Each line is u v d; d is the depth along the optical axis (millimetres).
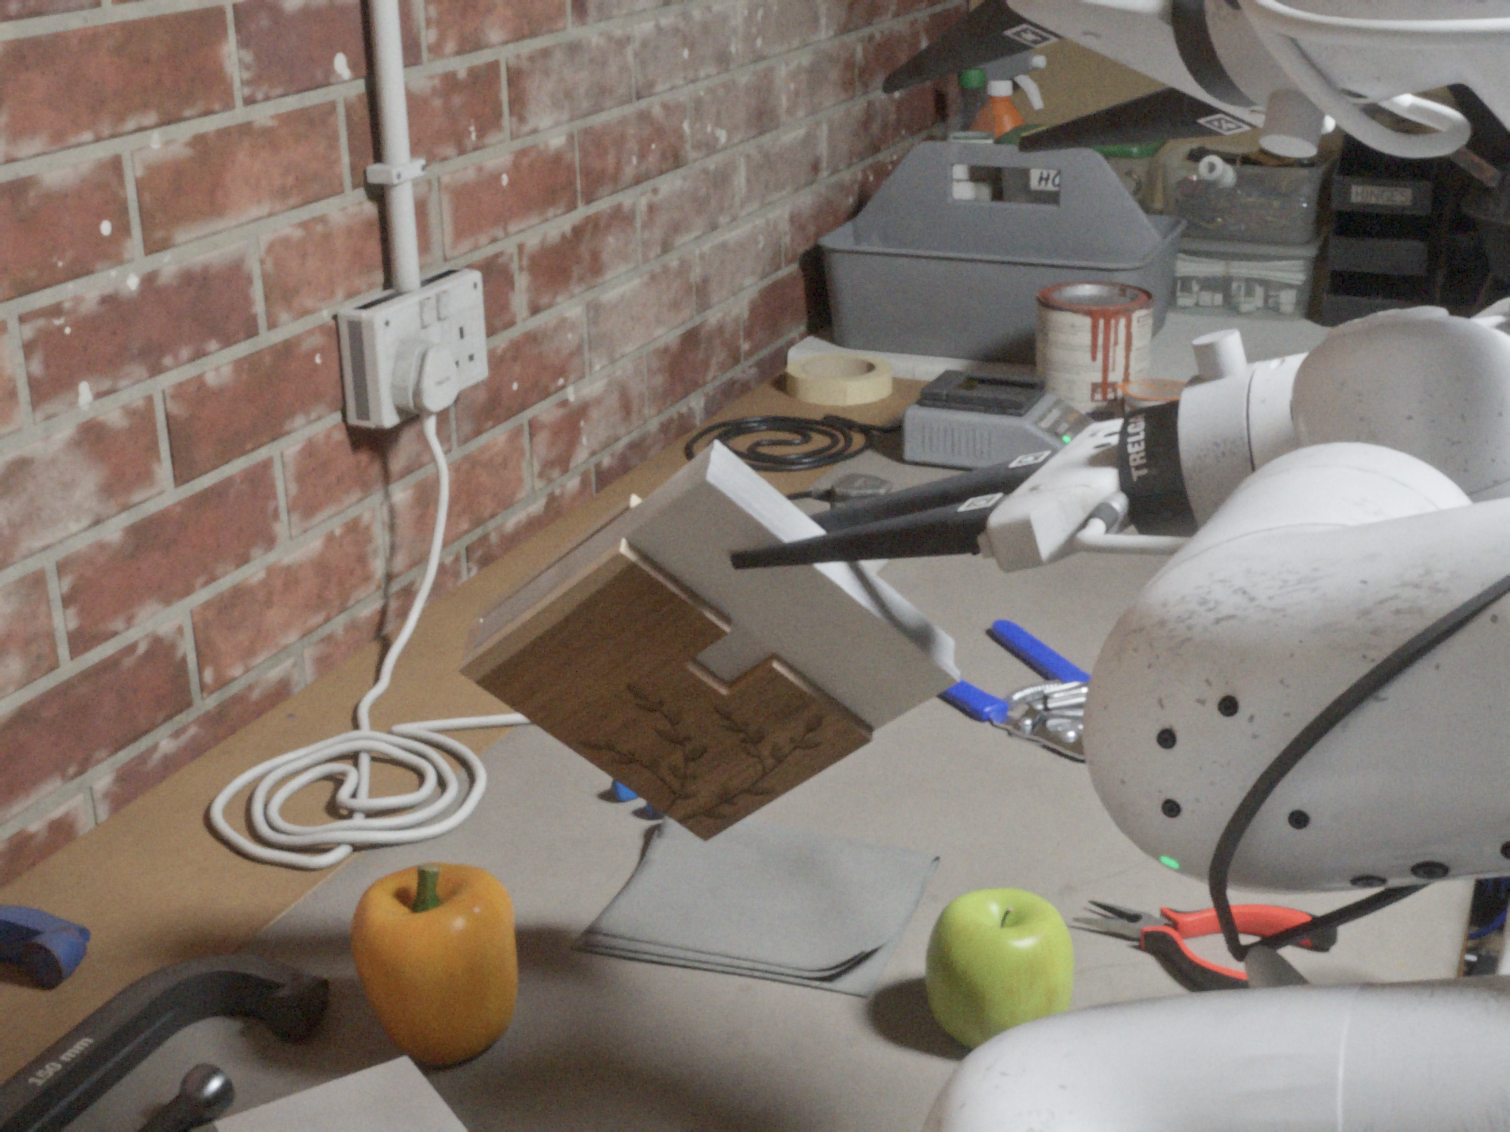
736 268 2073
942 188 2225
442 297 1490
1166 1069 411
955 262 2123
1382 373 674
